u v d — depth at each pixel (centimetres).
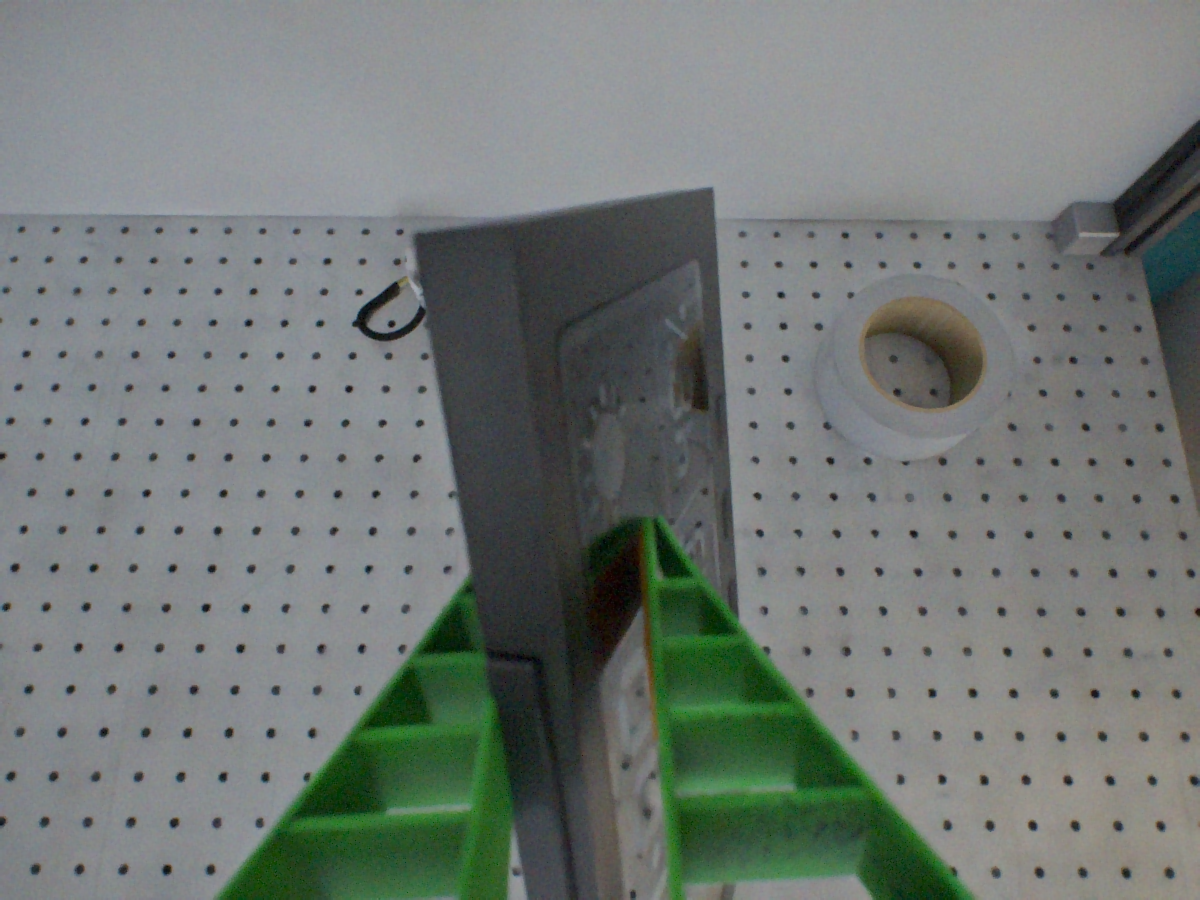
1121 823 47.6
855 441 53.9
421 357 56.6
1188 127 50.1
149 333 56.7
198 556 52.0
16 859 46.6
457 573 51.8
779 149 52.2
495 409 11.4
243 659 50.1
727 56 44.8
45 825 47.6
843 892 46.4
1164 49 44.2
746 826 11.4
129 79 46.6
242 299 57.6
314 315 57.2
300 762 48.3
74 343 56.5
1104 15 42.0
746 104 48.4
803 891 46.4
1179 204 53.4
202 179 55.5
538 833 13.6
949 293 52.6
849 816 11.2
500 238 10.5
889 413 50.1
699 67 45.6
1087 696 49.7
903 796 47.9
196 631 50.6
